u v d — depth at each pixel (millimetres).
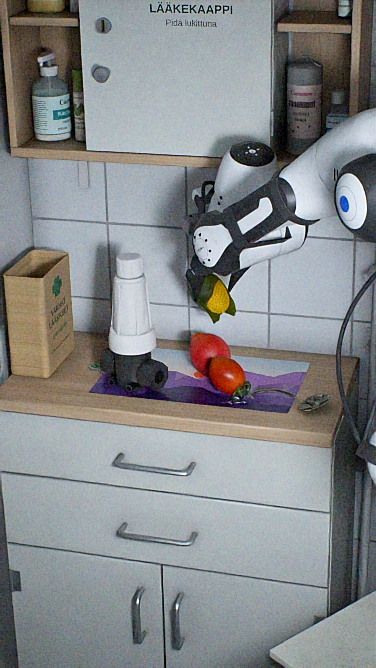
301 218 1687
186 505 2117
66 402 2101
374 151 1547
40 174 2282
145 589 2212
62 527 2209
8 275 2158
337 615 1783
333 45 2036
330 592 2135
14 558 2268
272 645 2183
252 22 1922
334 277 2201
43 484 2183
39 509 2208
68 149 2098
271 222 1701
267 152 1868
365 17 1920
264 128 1984
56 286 2189
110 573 2220
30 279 2122
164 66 1989
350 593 2442
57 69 2120
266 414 2044
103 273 2326
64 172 2267
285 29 1918
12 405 2121
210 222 1809
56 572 2253
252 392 2112
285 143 2103
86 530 2197
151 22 1967
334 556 2144
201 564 2157
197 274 2042
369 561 2413
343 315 2225
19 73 2097
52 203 2298
